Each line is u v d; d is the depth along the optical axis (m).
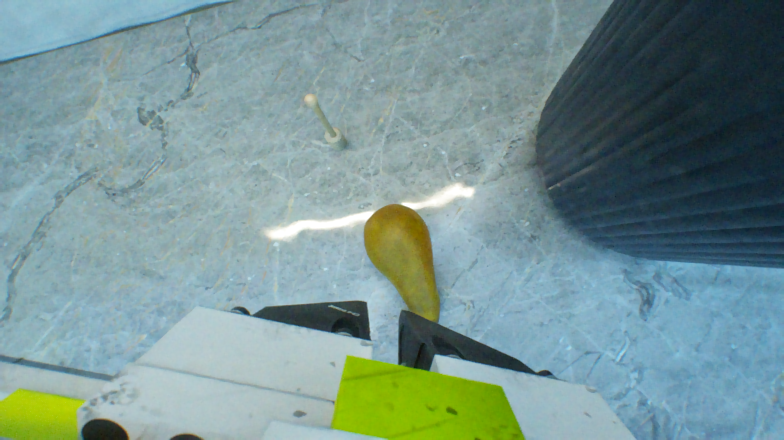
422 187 0.389
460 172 0.387
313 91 0.413
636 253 0.293
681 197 0.183
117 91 0.436
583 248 0.366
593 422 0.071
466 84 0.398
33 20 0.406
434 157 0.391
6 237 0.426
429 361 0.083
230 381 0.057
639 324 0.353
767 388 0.337
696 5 0.134
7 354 0.409
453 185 0.386
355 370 0.053
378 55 0.411
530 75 0.393
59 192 0.427
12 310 0.414
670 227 0.210
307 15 0.425
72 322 0.406
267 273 0.393
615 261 0.362
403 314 0.136
